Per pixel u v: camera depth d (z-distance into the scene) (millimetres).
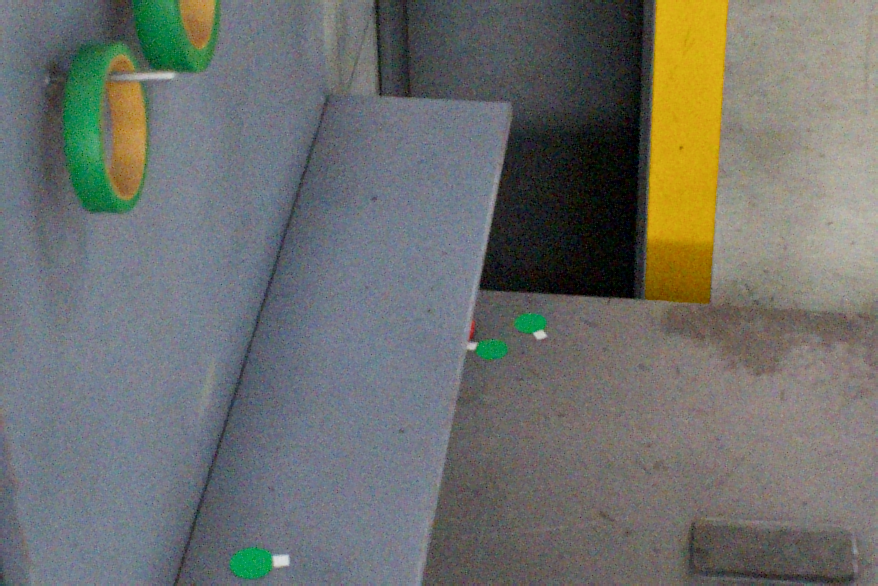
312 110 2054
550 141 2728
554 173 2755
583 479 2083
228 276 1741
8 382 1209
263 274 1876
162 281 1533
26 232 1224
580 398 2174
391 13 2533
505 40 2651
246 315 1818
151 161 1484
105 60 1232
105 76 1232
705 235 2401
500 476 2089
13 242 1203
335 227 1961
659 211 2390
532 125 2717
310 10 2014
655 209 2389
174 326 1576
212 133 1657
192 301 1626
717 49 2263
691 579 1978
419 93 2710
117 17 1380
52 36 1250
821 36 3283
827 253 3512
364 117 2097
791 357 2215
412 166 2032
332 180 2017
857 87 3327
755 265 3544
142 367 1493
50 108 1254
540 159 2745
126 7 1399
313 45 2039
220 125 1681
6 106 1177
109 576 1442
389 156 2045
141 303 1480
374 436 1743
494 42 2654
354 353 1824
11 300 1205
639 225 2637
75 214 1316
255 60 1792
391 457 1723
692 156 2344
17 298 1215
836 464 2091
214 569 1632
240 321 1796
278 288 1894
